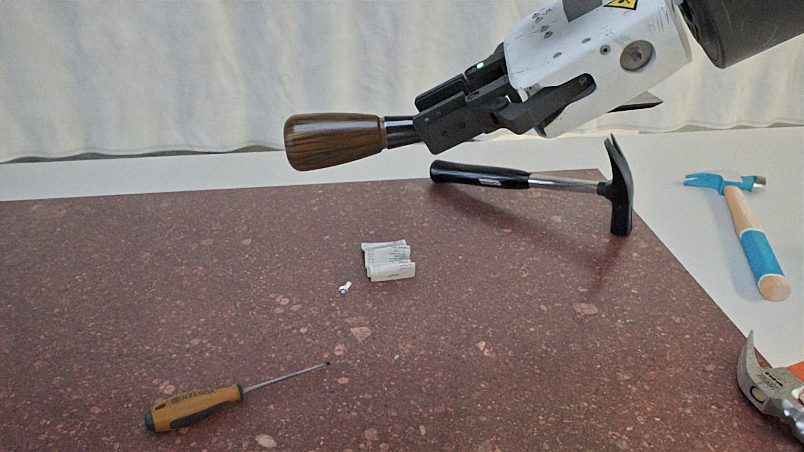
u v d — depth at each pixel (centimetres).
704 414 70.6
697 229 102.4
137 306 83.2
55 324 80.0
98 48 109.1
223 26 110.9
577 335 80.7
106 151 118.6
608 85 40.3
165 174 113.1
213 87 114.8
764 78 132.1
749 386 71.2
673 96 129.9
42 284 86.5
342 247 95.5
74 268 89.6
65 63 110.8
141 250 93.6
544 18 44.9
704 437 67.9
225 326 80.5
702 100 134.1
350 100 120.8
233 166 116.3
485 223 102.0
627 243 98.3
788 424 69.7
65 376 72.9
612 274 91.6
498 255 94.8
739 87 131.8
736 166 121.3
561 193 110.6
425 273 90.7
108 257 92.0
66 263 90.5
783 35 39.1
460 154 122.6
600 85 40.3
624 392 72.9
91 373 73.3
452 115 44.9
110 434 66.4
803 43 130.7
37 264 90.2
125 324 80.3
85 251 93.0
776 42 39.8
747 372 71.6
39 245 94.0
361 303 84.8
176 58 112.5
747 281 91.3
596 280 90.3
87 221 99.6
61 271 89.0
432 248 95.9
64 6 105.7
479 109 43.7
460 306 84.8
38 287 85.9
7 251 92.6
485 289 88.0
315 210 104.0
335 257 93.3
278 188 109.6
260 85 117.2
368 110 122.6
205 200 105.8
